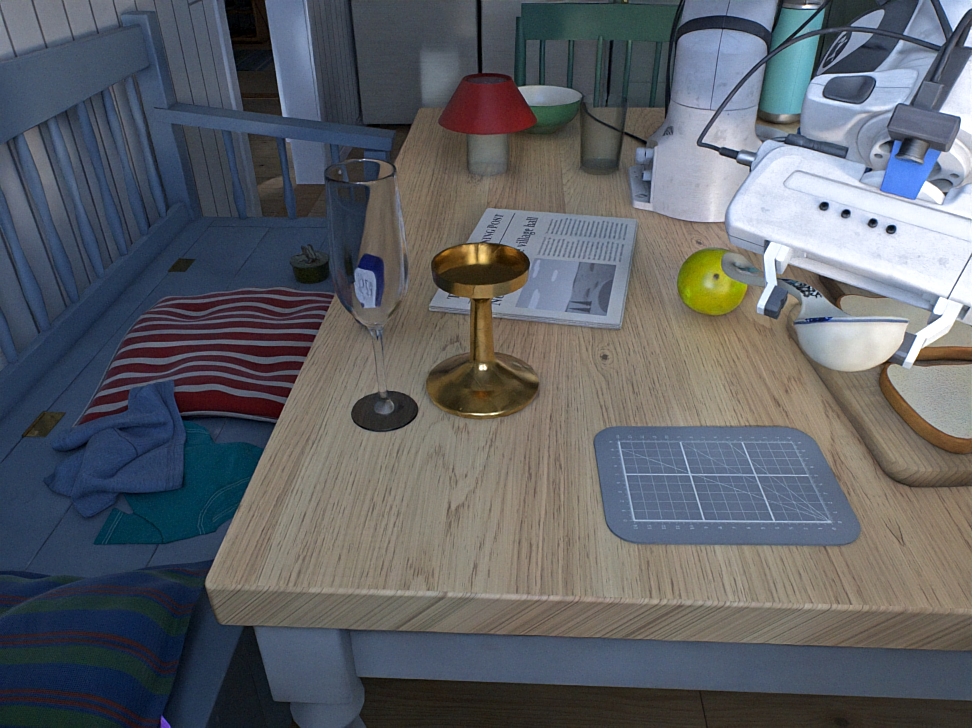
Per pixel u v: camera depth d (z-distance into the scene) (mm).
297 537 547
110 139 1586
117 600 755
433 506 572
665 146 1004
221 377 1166
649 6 1725
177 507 1002
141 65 1586
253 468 1041
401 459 617
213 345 1251
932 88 460
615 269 882
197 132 2005
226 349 1244
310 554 534
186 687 785
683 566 520
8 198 1276
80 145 1480
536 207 1064
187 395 1139
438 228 1007
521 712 1245
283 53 3026
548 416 663
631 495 576
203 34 2032
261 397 1150
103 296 1449
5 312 1274
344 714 635
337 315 816
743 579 510
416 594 505
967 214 496
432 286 869
